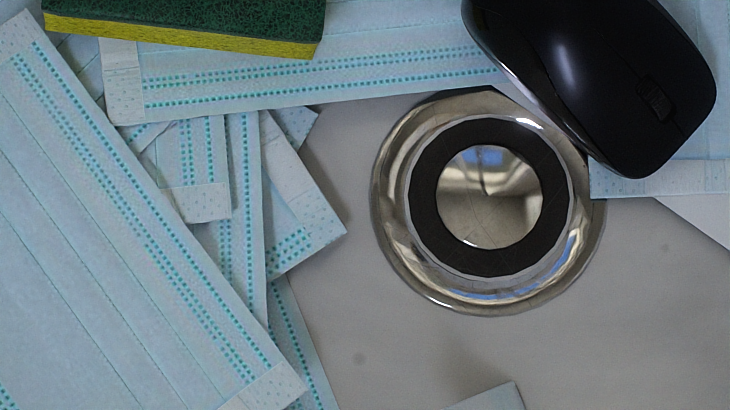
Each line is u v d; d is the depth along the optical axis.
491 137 0.605
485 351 0.593
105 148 0.571
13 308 0.556
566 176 0.603
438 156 0.604
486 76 0.599
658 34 0.571
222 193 0.574
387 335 0.593
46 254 0.559
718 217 0.596
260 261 0.574
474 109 0.606
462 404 0.557
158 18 0.550
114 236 0.565
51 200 0.563
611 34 0.562
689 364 0.592
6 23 0.575
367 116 0.606
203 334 0.562
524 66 0.569
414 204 0.601
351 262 0.597
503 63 0.574
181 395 0.555
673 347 0.593
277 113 0.600
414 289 0.595
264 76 0.587
